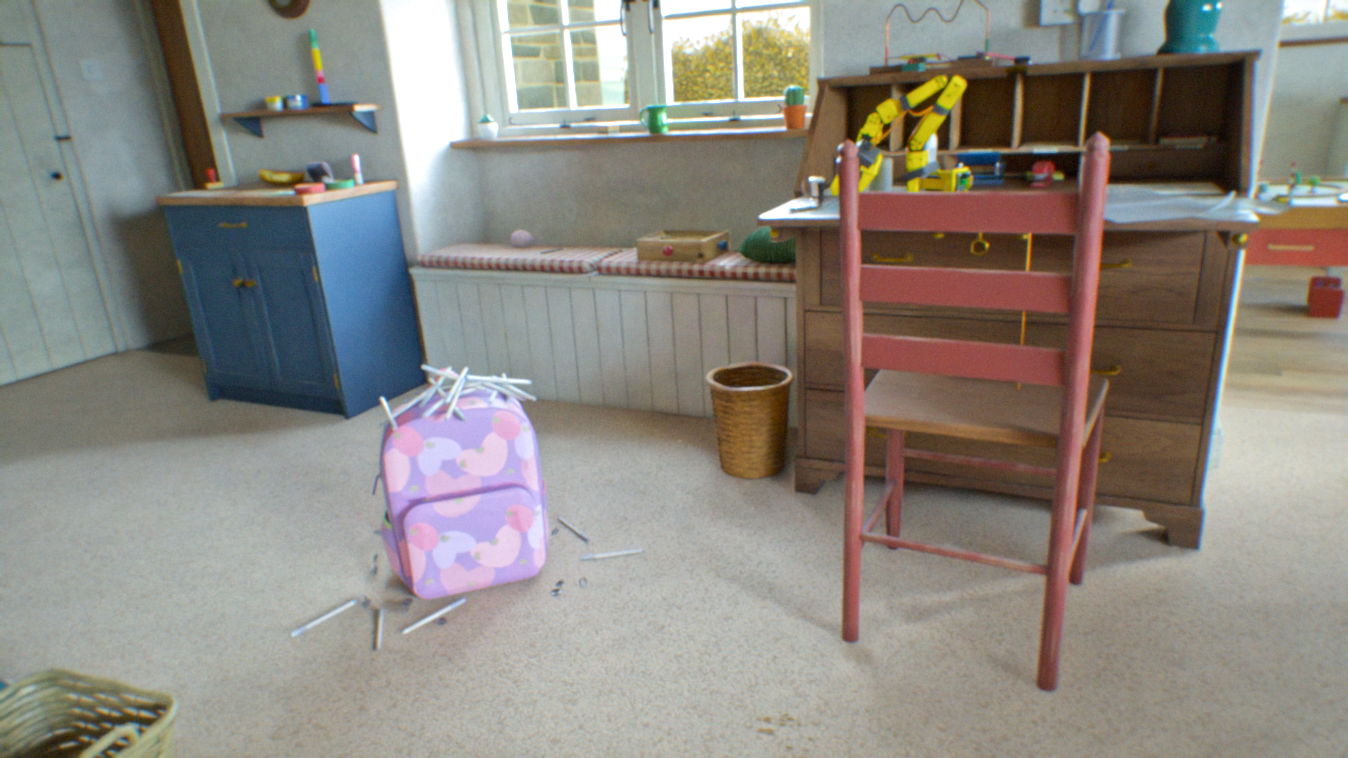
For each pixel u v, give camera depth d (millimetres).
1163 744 1390
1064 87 2134
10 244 3624
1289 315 3554
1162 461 1900
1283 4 1944
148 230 4116
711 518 2188
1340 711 1439
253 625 1856
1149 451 1905
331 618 1863
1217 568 1852
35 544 2272
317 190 2824
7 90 3568
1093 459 1721
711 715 1509
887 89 2304
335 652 1747
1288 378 2884
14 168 3613
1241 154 1701
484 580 1907
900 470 1927
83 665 1758
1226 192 1709
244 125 3248
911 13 2254
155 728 1310
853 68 2356
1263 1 1952
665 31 3002
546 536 1987
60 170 3771
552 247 3119
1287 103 4406
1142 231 1776
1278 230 3237
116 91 3932
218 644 1798
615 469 2503
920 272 1391
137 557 2172
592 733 1484
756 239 2600
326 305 2889
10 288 3638
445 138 3263
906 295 1413
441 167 3257
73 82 3768
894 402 1619
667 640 1719
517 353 3084
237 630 1842
